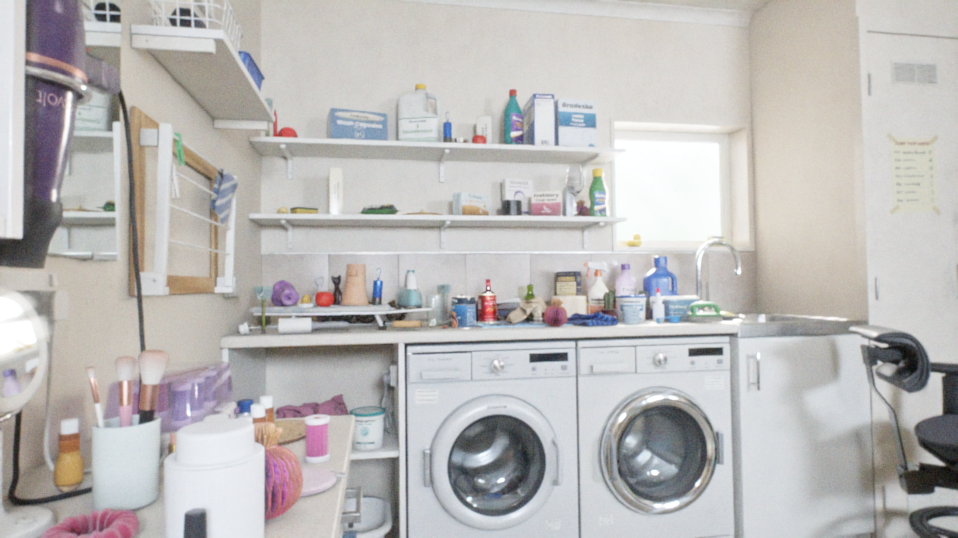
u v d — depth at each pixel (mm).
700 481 2009
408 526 1869
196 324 1527
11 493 669
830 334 2131
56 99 501
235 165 1965
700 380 2068
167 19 1328
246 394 2020
